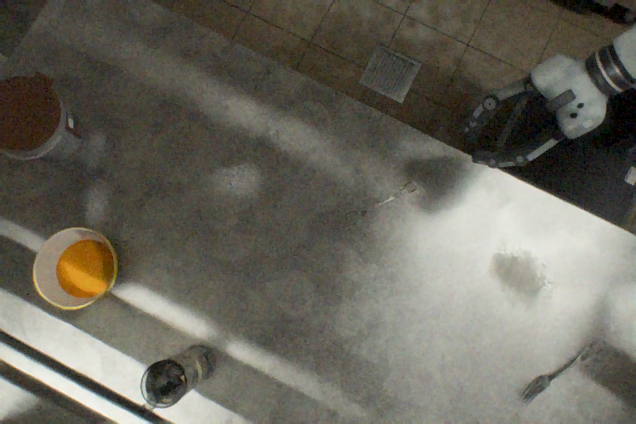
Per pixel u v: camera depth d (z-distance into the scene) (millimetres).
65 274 823
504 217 884
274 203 878
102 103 904
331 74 1891
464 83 1898
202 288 847
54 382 813
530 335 846
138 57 922
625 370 840
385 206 882
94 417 416
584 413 825
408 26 1937
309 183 886
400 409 819
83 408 422
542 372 836
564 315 854
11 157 881
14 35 1224
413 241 871
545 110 1607
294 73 924
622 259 875
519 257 870
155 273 849
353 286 854
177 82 915
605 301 860
